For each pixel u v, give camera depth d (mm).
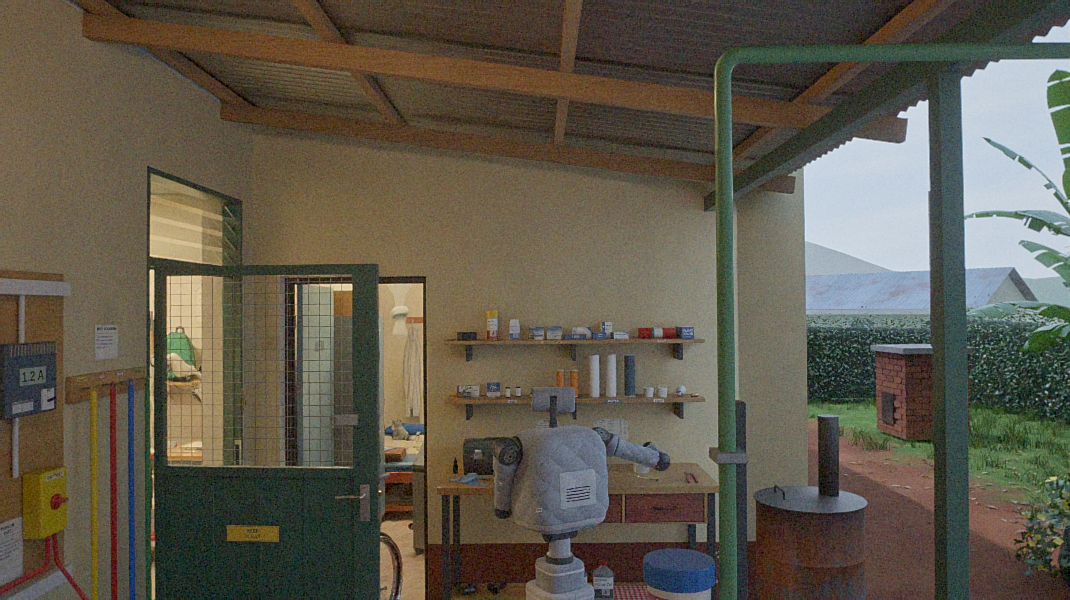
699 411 4592
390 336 8510
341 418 3308
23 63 2549
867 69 2584
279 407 4605
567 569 3356
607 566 4578
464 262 4615
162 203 6740
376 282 3330
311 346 5030
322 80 3662
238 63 3576
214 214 4477
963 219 1878
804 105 2868
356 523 3315
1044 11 1499
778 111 2868
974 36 1723
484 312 4609
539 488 3250
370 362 3322
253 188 4629
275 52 2881
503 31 2684
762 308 4602
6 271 2436
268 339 4612
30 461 2544
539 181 4622
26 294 2476
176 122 3653
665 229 4613
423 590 4943
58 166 2741
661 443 4590
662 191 4618
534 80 2874
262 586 3358
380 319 6458
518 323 4452
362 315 3329
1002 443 9719
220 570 3373
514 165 4625
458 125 4260
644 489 3988
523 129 4127
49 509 2534
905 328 15289
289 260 4620
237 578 3367
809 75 2730
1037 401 12447
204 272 3386
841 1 2118
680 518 4015
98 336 2986
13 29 2498
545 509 3246
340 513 3337
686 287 4606
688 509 4015
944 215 1878
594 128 3943
